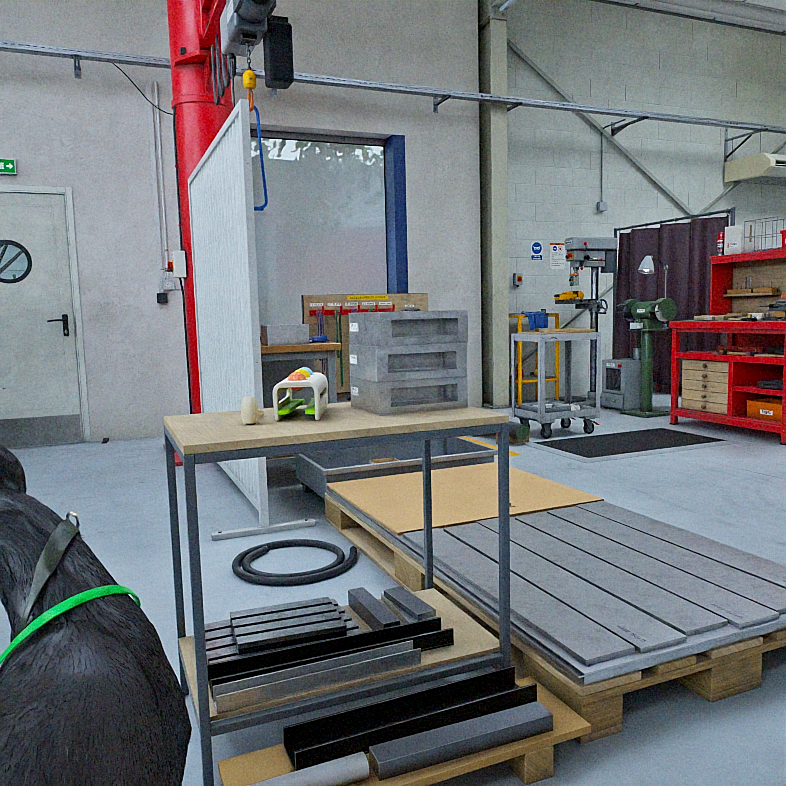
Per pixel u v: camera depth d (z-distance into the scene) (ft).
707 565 7.402
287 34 11.861
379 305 22.215
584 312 26.710
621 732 5.610
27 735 1.900
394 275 22.772
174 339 20.162
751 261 19.734
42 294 18.727
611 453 16.021
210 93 16.153
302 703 5.213
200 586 4.807
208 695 4.907
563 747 5.438
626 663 5.536
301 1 20.634
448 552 8.004
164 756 2.530
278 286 21.924
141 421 20.028
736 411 18.194
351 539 10.356
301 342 13.633
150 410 20.094
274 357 13.462
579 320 26.654
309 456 13.596
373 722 5.274
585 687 5.423
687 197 28.138
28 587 2.548
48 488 14.266
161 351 20.055
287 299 22.076
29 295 18.610
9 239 18.303
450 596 8.186
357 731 5.166
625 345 25.432
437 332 6.245
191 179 15.438
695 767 5.163
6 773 1.755
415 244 22.815
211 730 4.939
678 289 22.967
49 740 1.939
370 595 6.666
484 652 5.873
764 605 6.405
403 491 10.808
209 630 6.180
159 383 20.119
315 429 5.181
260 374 10.677
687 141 27.858
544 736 5.080
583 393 27.068
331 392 13.965
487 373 24.824
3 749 1.802
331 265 22.529
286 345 13.442
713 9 26.046
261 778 4.699
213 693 5.165
